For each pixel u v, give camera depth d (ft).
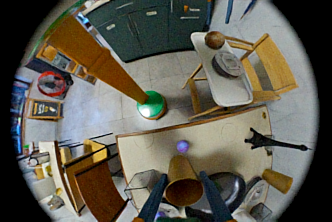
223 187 0.576
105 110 3.479
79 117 3.599
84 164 0.950
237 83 0.743
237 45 0.866
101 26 1.461
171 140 0.706
